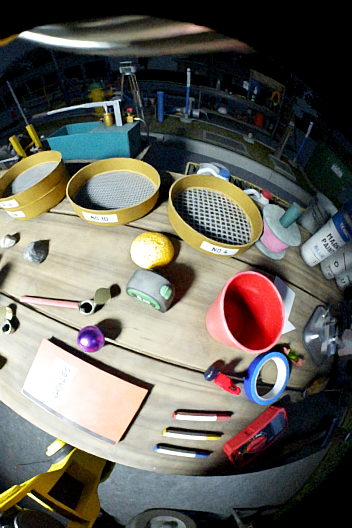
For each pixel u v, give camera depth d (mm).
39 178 363
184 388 240
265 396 201
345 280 190
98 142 623
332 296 227
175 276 297
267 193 447
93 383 247
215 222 311
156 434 219
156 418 229
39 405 241
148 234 290
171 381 246
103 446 219
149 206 321
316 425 127
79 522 95
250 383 205
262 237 276
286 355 212
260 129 1622
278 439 159
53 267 331
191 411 225
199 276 292
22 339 294
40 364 264
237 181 829
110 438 214
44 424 239
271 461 137
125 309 290
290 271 269
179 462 192
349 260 142
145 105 1614
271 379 215
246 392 214
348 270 174
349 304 200
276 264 279
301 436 135
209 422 213
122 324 283
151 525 332
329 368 175
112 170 390
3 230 390
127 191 360
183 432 208
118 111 484
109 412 230
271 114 1067
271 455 146
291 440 143
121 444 218
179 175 378
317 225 383
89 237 342
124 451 213
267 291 190
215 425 209
